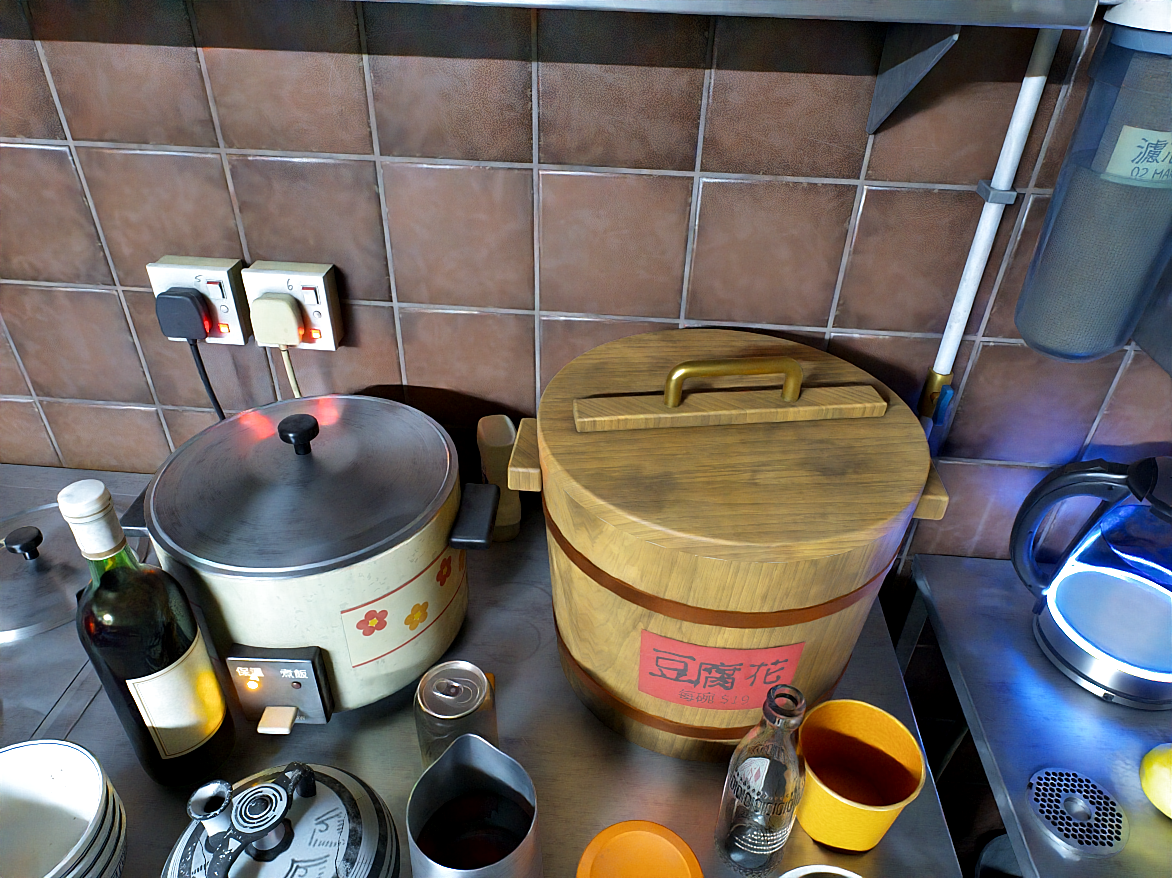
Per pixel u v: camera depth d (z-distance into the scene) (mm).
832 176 750
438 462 735
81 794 590
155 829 643
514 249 816
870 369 861
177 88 751
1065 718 801
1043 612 876
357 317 875
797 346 768
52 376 952
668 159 753
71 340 921
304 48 723
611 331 860
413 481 705
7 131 788
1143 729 793
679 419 641
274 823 506
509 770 571
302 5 703
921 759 619
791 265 802
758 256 800
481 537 711
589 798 675
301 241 829
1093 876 672
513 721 735
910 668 1122
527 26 698
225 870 488
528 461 672
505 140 755
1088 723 797
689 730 673
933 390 831
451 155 767
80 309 897
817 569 555
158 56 737
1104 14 659
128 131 778
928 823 665
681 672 628
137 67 744
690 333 784
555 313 855
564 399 677
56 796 593
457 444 962
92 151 792
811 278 808
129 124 774
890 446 632
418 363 902
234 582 616
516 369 896
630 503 565
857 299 817
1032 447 901
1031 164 730
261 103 753
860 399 663
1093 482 789
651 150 749
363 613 660
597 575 613
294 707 680
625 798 676
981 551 992
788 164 747
